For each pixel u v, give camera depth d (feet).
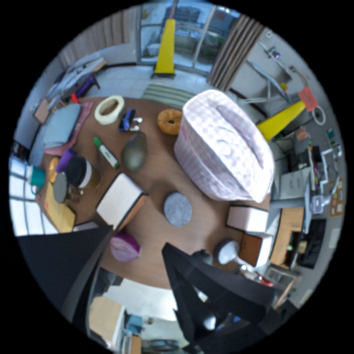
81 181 0.509
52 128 0.547
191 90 4.121
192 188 0.942
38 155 2.243
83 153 0.821
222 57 2.699
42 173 0.580
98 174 0.727
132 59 3.535
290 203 2.595
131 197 0.576
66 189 0.530
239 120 0.432
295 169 4.054
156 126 0.975
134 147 0.684
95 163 0.835
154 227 0.848
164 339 1.799
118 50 2.558
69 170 0.473
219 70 3.262
